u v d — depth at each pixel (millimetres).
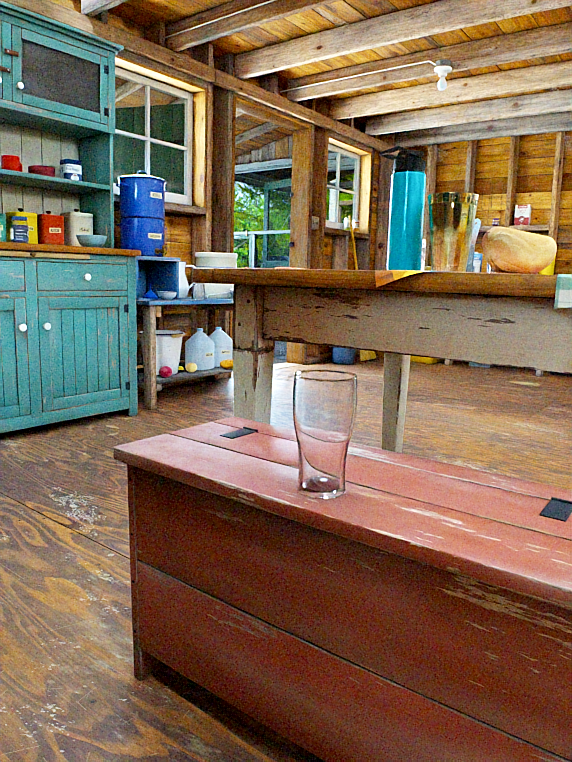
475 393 3923
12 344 2448
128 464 966
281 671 808
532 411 3402
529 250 983
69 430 2702
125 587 1350
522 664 592
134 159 4291
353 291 1077
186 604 919
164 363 3334
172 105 4152
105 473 2131
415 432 2850
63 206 3032
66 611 1240
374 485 802
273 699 826
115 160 4333
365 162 5555
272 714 831
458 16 2956
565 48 3194
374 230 6031
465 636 629
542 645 577
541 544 626
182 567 913
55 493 1918
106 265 2769
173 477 862
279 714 822
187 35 3322
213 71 3705
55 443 2486
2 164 2567
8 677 1020
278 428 1096
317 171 4950
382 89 4515
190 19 3293
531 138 5204
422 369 4959
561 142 4941
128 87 5032
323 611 748
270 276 1115
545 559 591
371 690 716
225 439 1010
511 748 610
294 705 801
